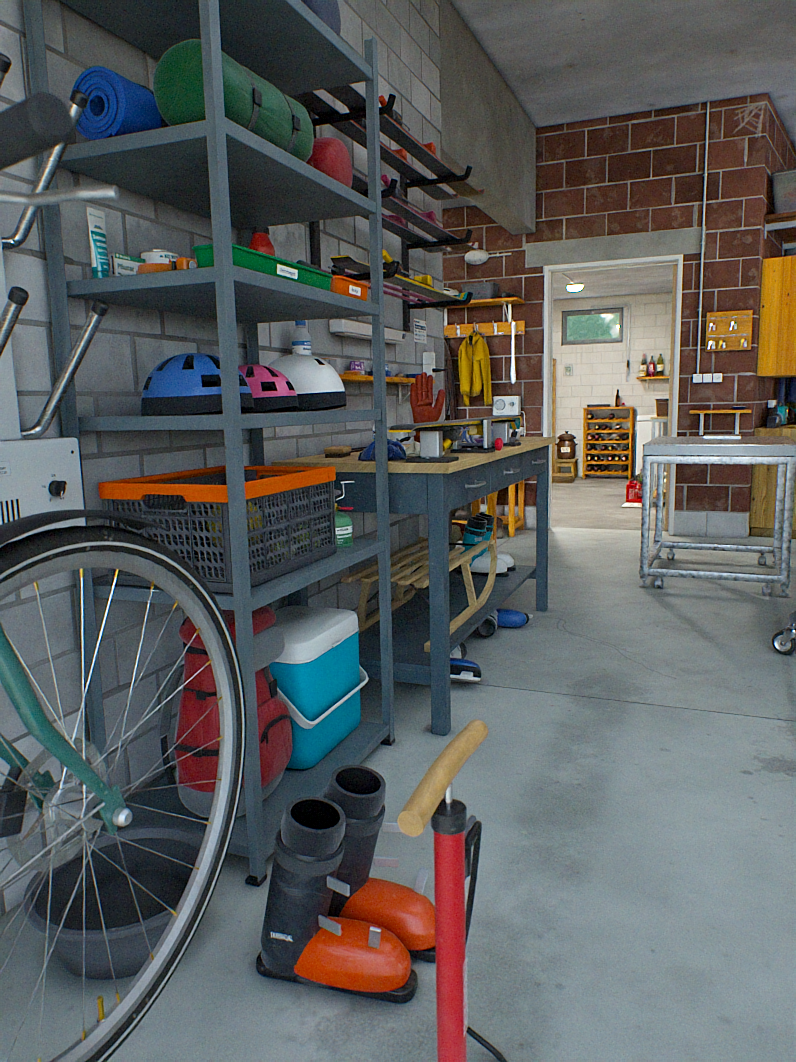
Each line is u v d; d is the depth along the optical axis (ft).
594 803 6.616
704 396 18.615
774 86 16.840
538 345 19.864
